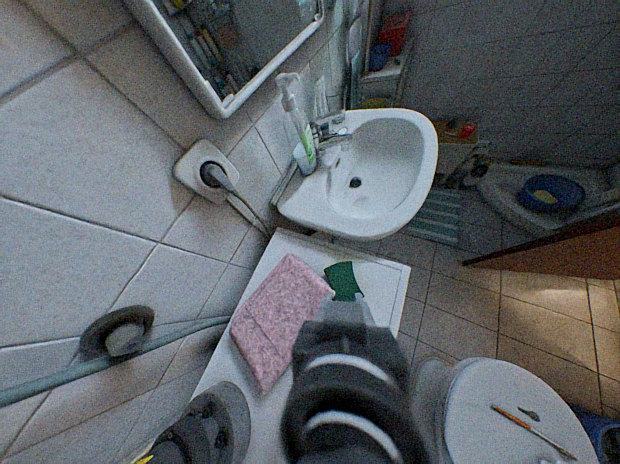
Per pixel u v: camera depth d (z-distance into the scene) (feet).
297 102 1.242
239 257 1.221
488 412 1.359
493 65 2.324
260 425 0.814
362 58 2.184
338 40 1.473
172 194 0.684
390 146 1.559
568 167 2.937
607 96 2.063
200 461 0.588
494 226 3.157
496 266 2.662
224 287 1.168
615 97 2.037
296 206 1.273
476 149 3.115
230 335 1.020
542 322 2.345
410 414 0.174
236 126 0.853
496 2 1.862
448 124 3.060
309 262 1.164
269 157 1.170
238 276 1.278
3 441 0.440
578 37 1.804
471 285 2.859
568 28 1.788
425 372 2.403
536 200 2.709
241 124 0.876
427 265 3.249
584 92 2.131
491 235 3.106
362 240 1.042
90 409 0.623
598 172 2.735
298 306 0.946
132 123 0.505
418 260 3.346
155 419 0.937
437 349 2.625
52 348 0.486
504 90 2.498
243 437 0.753
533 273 2.638
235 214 1.055
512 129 2.882
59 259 0.453
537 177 2.881
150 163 0.582
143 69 0.485
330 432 0.169
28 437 0.485
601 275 2.159
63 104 0.382
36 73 0.338
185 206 0.754
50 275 0.445
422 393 2.257
